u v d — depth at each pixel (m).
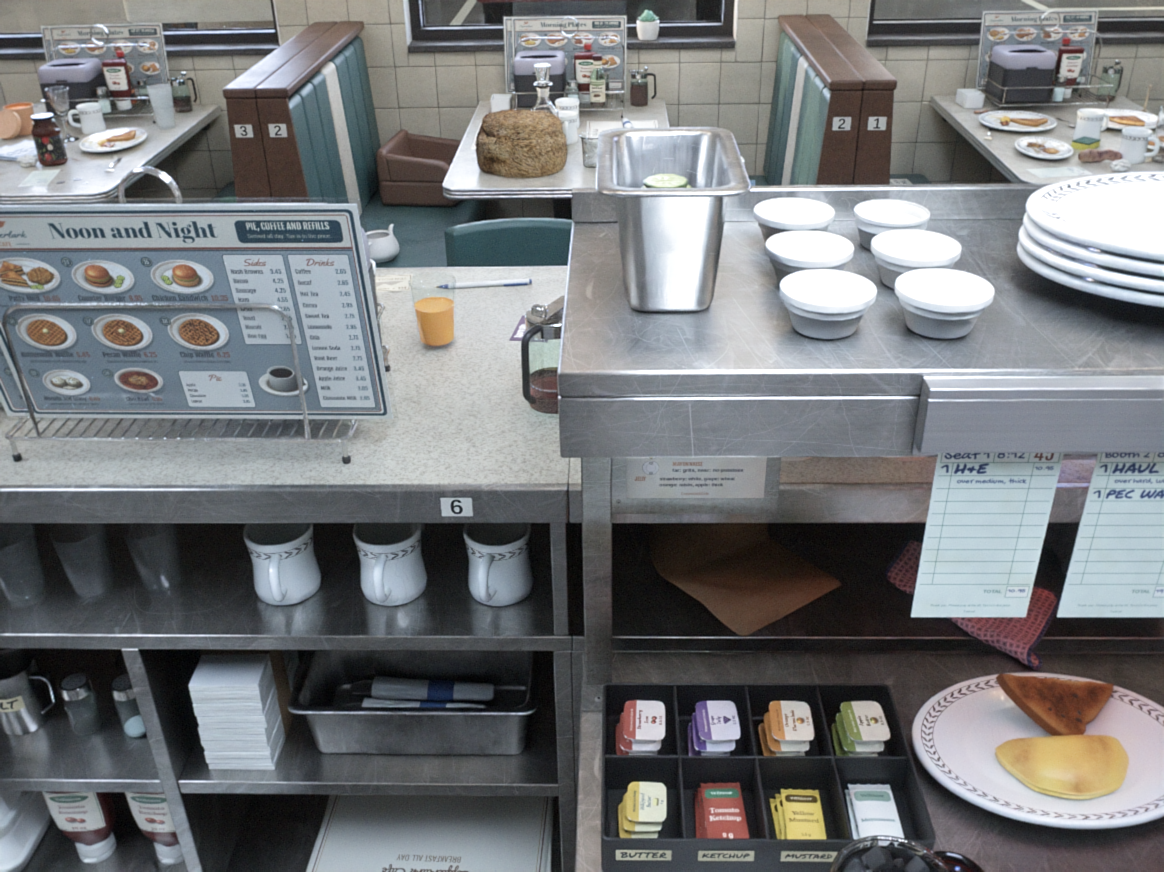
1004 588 0.819
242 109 3.154
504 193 3.265
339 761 1.473
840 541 1.459
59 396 1.241
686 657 1.267
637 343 0.779
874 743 1.100
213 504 1.214
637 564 1.423
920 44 4.090
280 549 1.318
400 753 1.475
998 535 0.795
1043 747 1.081
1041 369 0.733
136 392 1.233
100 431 1.322
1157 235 0.821
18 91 4.278
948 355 0.753
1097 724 1.148
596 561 1.139
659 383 0.744
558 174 3.369
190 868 1.531
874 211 0.954
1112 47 4.092
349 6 4.090
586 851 1.035
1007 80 3.854
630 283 0.811
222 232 1.098
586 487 1.093
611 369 0.744
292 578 1.347
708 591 1.349
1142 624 1.301
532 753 1.479
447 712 1.408
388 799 1.717
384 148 3.983
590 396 0.751
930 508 0.785
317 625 1.328
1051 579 1.379
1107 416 0.726
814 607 1.341
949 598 0.824
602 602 1.166
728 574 1.396
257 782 1.444
